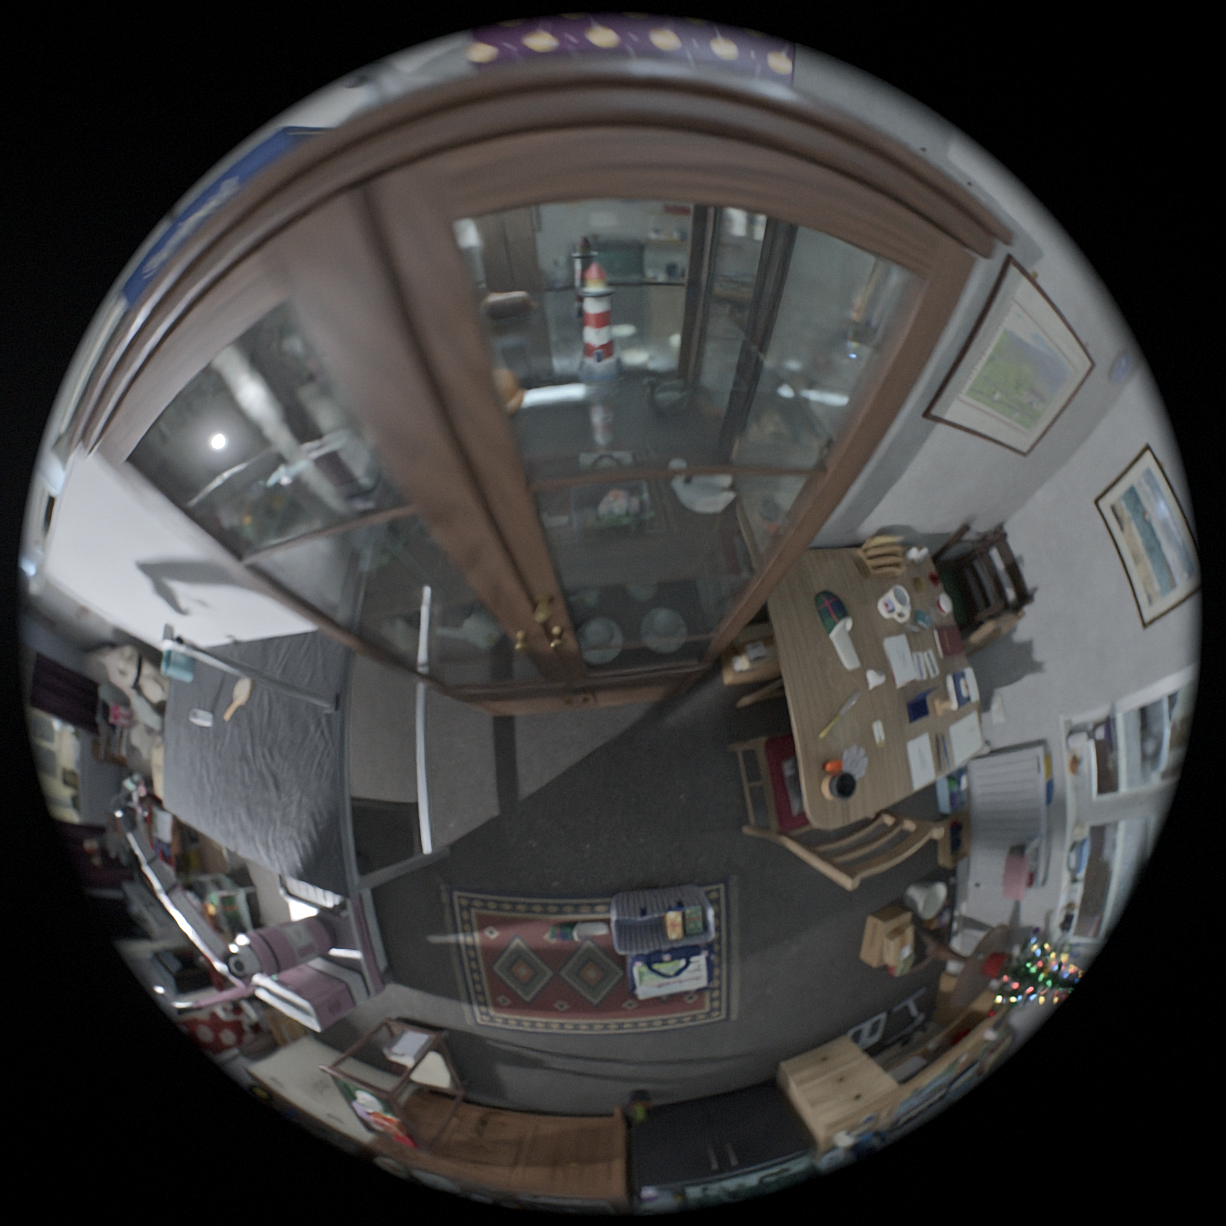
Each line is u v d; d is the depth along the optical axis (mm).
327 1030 708
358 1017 848
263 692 900
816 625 1027
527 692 1161
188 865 963
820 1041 783
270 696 895
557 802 1515
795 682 962
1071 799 480
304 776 797
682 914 1165
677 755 1587
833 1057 609
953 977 670
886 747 861
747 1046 863
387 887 1298
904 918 973
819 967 1054
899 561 1056
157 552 409
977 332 303
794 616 1041
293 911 962
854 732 891
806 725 912
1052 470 603
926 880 1154
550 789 1539
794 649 1000
